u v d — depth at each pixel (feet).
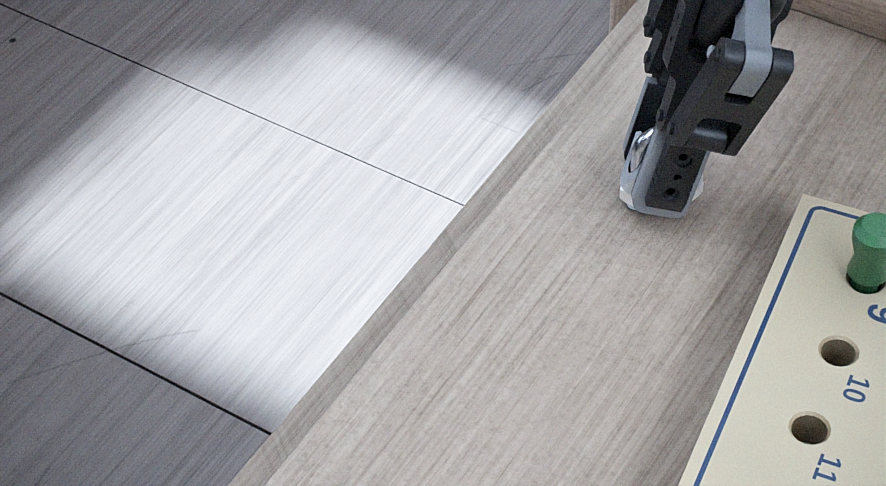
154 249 5.351
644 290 2.111
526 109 5.723
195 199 5.492
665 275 2.126
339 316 5.142
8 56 5.992
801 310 1.980
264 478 2.036
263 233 5.382
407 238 5.347
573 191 2.229
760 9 1.862
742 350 1.944
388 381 2.029
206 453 4.820
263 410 4.915
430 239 5.341
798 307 1.984
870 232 1.927
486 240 2.176
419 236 5.351
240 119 5.736
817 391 1.901
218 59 5.944
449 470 1.940
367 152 5.610
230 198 5.490
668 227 2.180
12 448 4.854
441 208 5.429
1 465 4.815
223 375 5.005
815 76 2.361
